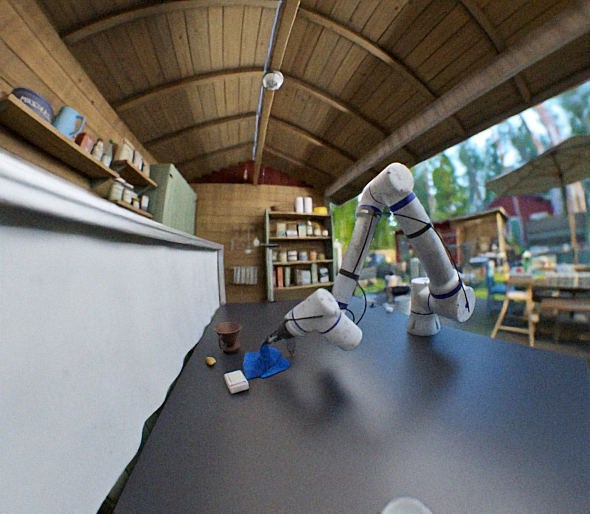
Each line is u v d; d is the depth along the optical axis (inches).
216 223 77.20
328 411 12.97
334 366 21.89
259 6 18.13
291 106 52.68
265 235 80.25
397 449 6.87
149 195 40.21
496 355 13.16
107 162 21.07
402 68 26.22
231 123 54.63
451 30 13.86
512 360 10.61
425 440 6.82
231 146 73.03
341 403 14.03
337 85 39.51
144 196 36.80
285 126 60.43
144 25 10.82
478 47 13.67
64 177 12.76
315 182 101.70
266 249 75.74
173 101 33.82
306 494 4.11
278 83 26.02
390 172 20.60
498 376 9.73
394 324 34.31
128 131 29.05
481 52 14.16
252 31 24.27
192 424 9.02
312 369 21.46
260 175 89.25
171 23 13.72
